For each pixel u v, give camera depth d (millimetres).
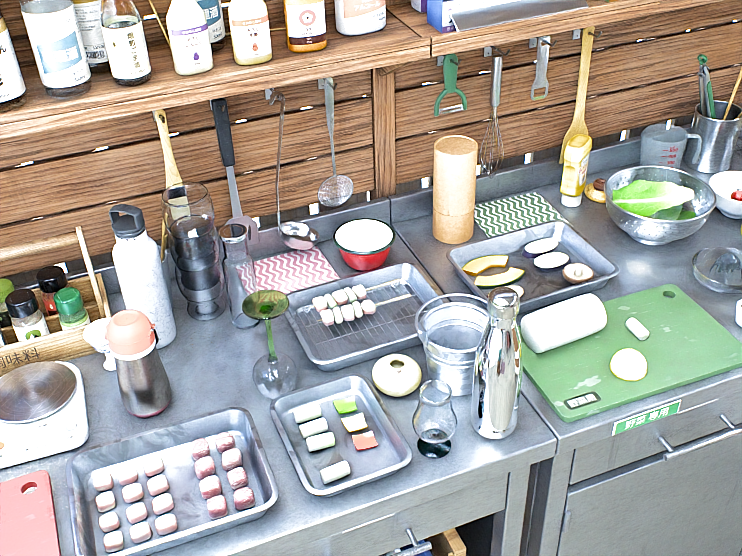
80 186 1454
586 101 1777
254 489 1186
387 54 1302
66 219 1478
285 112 1576
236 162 1543
